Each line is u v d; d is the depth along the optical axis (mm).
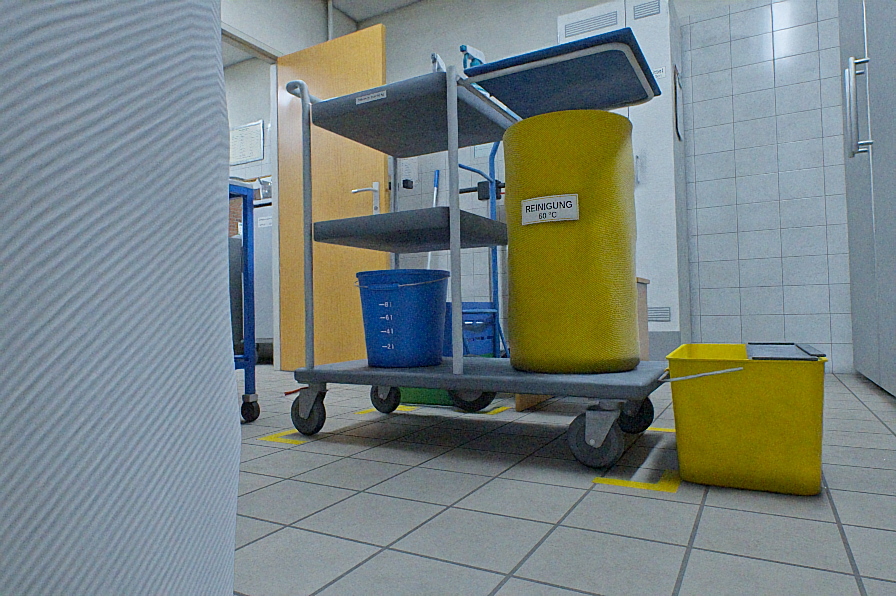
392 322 1560
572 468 1254
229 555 280
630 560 791
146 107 205
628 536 874
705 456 1111
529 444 1487
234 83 5047
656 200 2827
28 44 162
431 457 1376
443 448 1464
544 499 1053
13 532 154
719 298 3114
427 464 1313
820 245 2891
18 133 158
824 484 1105
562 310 1325
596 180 1332
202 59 240
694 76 3194
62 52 172
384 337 1571
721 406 1094
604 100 1607
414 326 1564
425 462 1331
